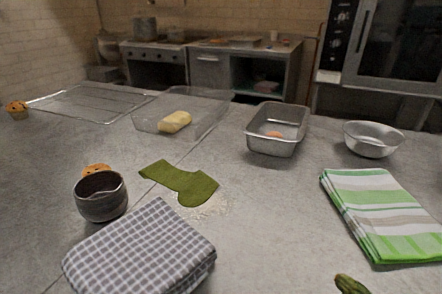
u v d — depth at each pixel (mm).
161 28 3146
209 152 687
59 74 3098
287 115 833
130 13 3224
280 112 838
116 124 844
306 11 2416
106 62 3366
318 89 2033
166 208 409
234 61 2362
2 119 886
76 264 321
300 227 460
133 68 2852
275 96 2264
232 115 904
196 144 726
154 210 401
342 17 1668
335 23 1719
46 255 410
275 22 2577
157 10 3051
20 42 2636
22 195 537
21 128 821
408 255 387
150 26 2536
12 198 529
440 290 357
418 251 397
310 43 2537
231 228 459
